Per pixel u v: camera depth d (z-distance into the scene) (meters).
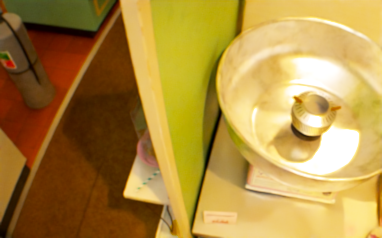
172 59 0.523
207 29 0.724
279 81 1.124
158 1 0.389
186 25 0.549
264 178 1.096
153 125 0.546
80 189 1.745
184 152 0.793
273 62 1.093
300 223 1.192
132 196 0.918
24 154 1.707
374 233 1.228
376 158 1.059
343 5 1.081
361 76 1.151
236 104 1.003
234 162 1.211
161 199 0.939
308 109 0.973
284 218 1.183
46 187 1.685
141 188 0.933
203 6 0.629
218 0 0.753
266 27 0.973
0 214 1.438
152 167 0.966
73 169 1.772
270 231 1.151
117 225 1.739
